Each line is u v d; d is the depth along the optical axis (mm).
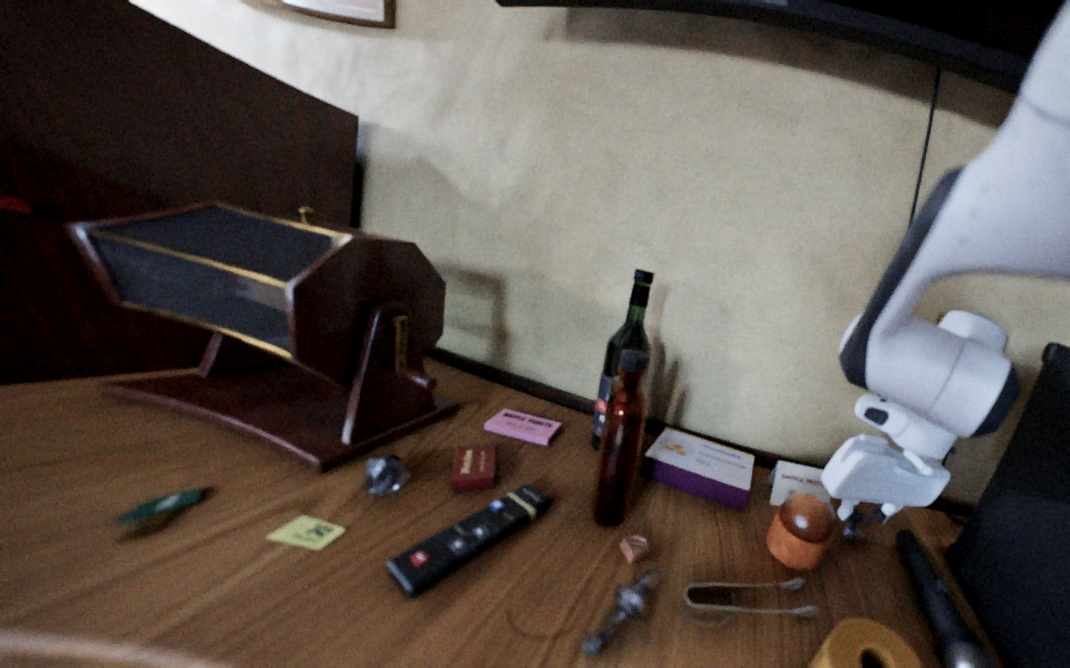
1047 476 293
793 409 590
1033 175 121
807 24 382
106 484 239
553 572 290
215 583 191
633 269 582
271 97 456
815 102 484
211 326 283
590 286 599
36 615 178
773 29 466
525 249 603
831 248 528
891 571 389
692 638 261
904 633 296
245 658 165
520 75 537
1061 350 322
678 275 572
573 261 594
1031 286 485
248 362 380
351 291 312
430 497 324
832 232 522
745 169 522
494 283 627
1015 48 333
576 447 507
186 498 232
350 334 322
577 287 603
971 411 261
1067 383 301
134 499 230
